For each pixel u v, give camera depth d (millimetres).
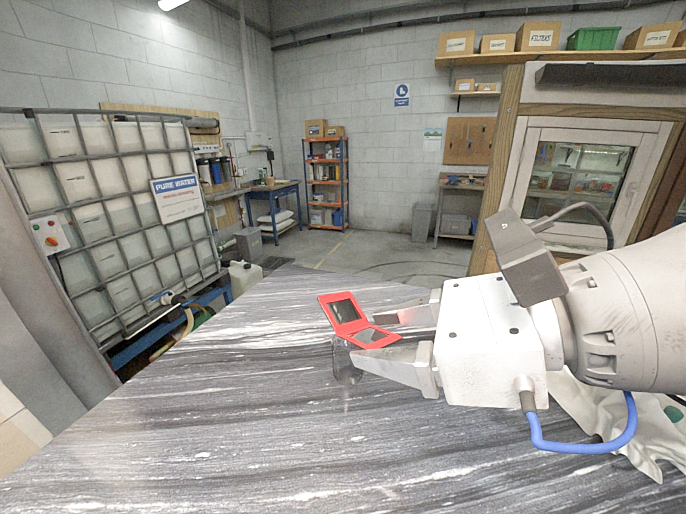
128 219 1138
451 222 3315
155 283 1316
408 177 3698
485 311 193
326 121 3706
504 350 150
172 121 1429
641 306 123
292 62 3571
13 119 1296
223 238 3293
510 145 1038
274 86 3796
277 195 3527
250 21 3003
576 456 320
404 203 3885
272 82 3733
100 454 340
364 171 3902
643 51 1959
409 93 3218
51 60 1403
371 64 3227
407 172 3673
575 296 150
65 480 301
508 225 178
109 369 588
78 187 921
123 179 1088
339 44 3251
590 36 2081
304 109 3820
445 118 3195
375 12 2865
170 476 322
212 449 361
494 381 160
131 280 1189
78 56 1538
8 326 382
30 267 448
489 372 159
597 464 306
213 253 1673
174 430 386
